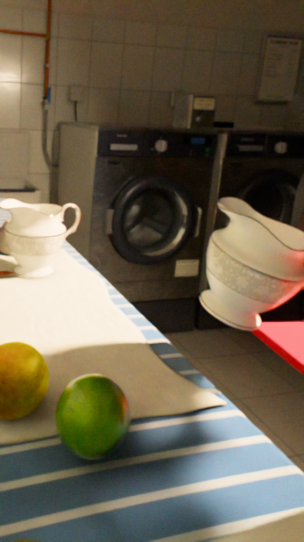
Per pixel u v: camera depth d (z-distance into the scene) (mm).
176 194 2180
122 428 313
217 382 2007
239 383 2012
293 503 309
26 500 297
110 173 2093
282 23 2925
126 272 2232
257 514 299
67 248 815
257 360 2209
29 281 648
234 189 2308
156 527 284
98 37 2597
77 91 2597
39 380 354
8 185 2602
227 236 442
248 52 2893
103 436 306
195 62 2804
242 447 354
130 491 308
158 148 2107
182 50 2762
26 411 351
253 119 3010
